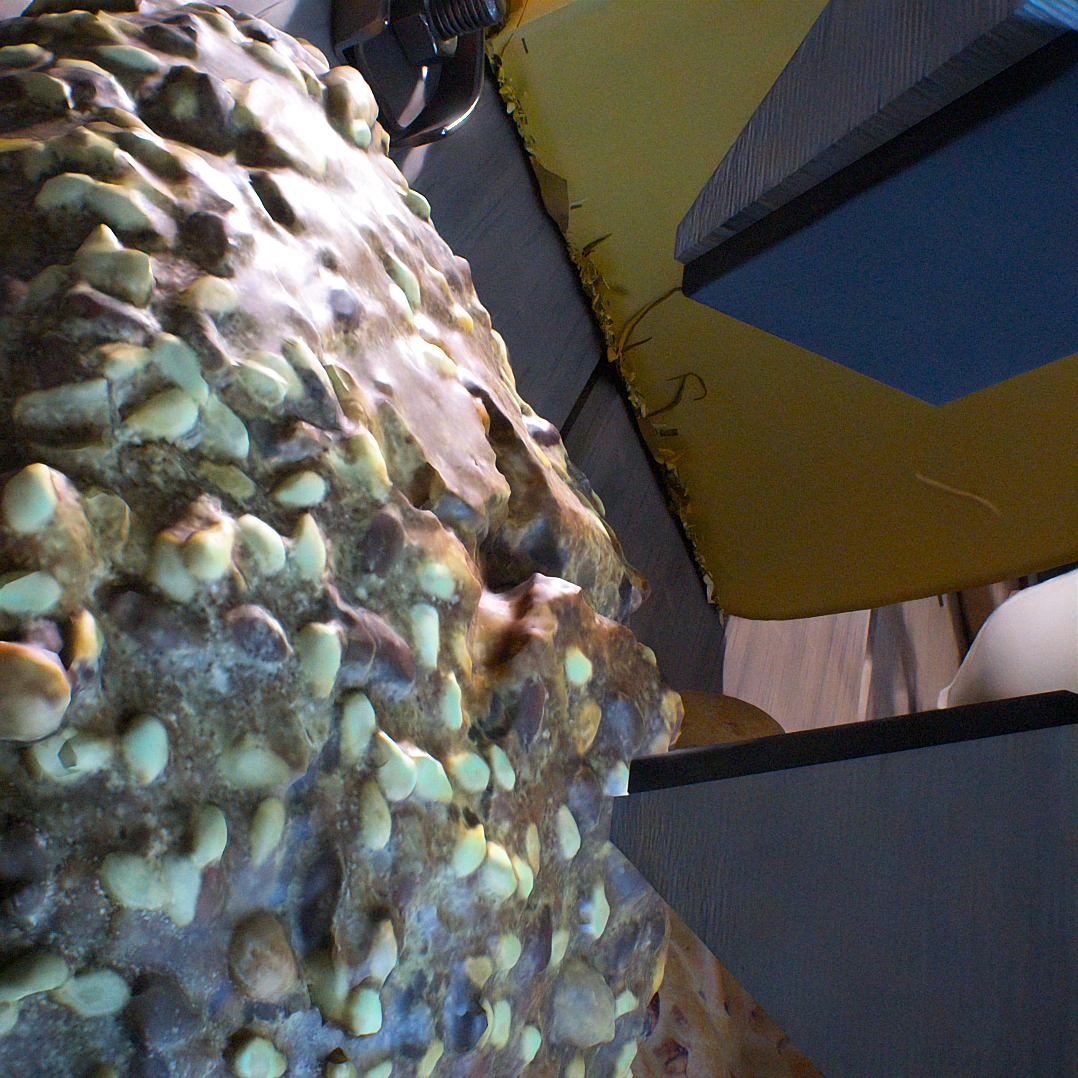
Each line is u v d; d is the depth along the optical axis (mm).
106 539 81
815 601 287
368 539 92
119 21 110
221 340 90
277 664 84
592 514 124
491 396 116
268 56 118
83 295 85
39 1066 75
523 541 114
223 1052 80
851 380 252
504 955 97
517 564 113
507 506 109
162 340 87
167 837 78
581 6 218
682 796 62
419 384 107
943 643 594
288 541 88
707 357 254
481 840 94
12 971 73
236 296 92
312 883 85
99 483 82
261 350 92
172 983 78
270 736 83
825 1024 50
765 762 59
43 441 82
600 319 253
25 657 74
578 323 249
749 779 58
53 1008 75
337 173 114
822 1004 51
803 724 351
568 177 236
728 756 62
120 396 85
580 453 241
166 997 77
